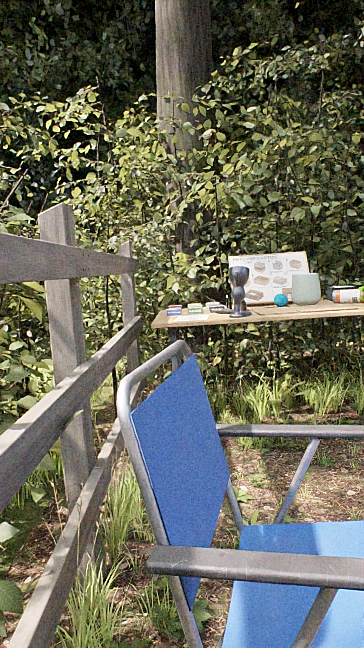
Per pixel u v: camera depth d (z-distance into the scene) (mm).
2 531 984
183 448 807
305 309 2184
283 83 6885
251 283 2637
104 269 1753
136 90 6227
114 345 1866
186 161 3950
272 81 6875
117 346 1938
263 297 2596
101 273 1688
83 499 1307
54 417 1025
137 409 660
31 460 869
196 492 811
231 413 3207
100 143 7211
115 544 1612
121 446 1877
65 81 6211
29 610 883
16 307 2692
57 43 6546
